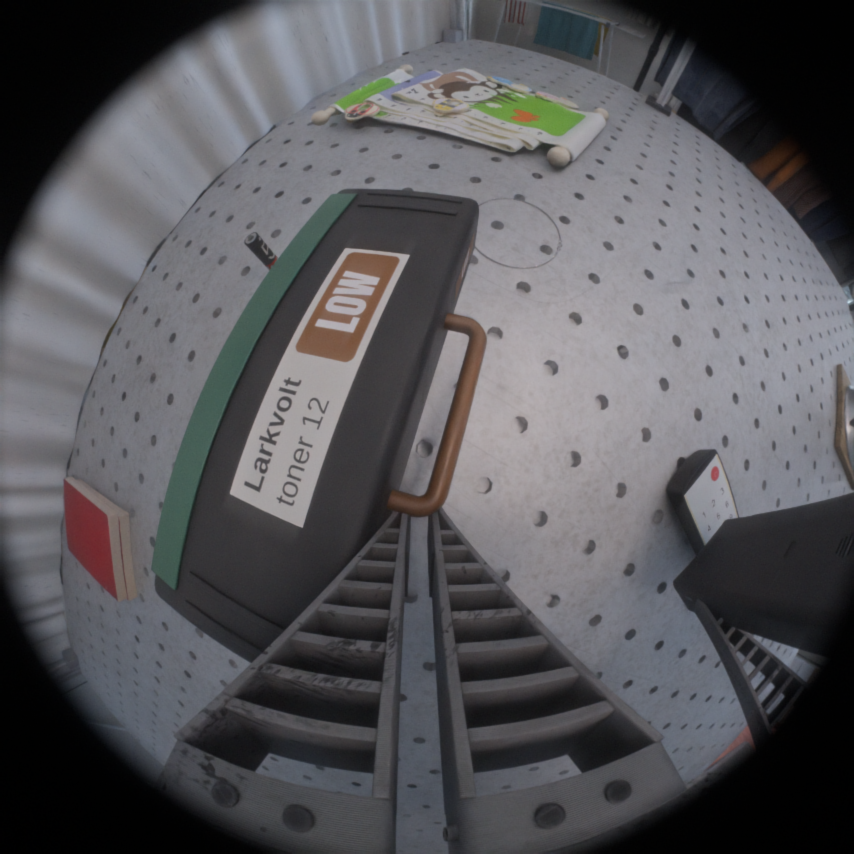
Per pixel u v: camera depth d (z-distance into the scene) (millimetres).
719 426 202
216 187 265
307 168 259
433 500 116
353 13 158
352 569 78
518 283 226
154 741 171
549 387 213
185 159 204
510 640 54
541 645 52
